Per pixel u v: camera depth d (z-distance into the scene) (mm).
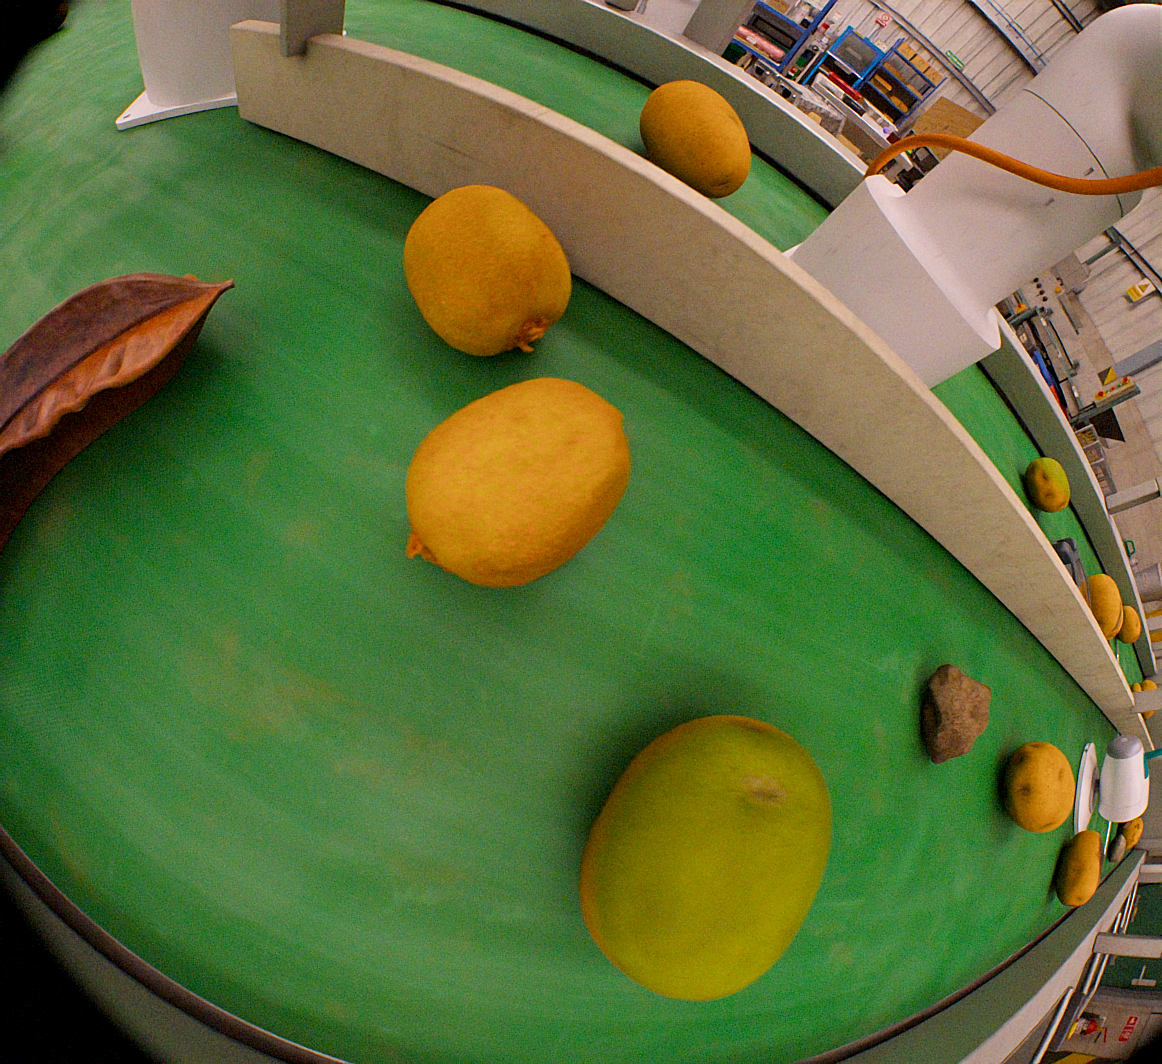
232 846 54
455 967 65
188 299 68
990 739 188
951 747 141
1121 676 251
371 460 105
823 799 77
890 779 145
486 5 231
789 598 151
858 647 159
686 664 125
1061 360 2424
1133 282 2423
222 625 74
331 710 81
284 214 112
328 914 58
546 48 245
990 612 225
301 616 85
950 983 115
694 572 137
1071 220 107
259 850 57
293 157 119
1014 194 117
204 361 87
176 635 66
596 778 102
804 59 3676
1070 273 2795
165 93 77
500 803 90
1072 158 88
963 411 303
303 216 115
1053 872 197
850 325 131
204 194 96
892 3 3319
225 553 79
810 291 127
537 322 115
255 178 109
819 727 138
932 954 120
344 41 83
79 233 62
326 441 101
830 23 3864
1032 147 100
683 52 248
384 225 129
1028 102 93
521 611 111
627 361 155
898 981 107
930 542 209
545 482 77
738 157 181
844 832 127
